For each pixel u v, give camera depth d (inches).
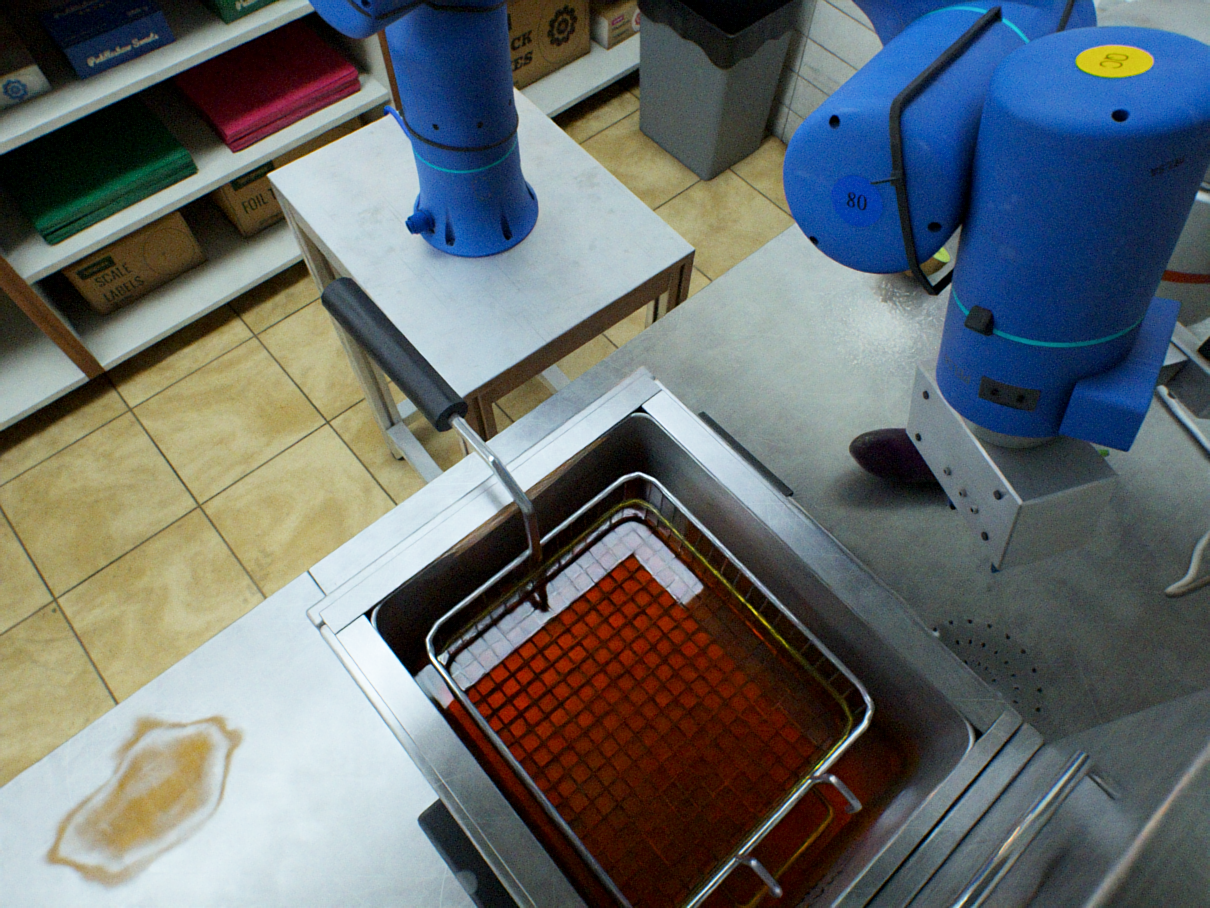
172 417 69.90
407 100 34.08
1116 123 13.17
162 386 71.33
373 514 66.08
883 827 17.61
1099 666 25.51
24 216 61.38
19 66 52.17
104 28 53.43
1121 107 13.25
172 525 65.27
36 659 60.11
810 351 30.91
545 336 38.12
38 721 58.08
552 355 39.21
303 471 67.76
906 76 16.18
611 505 22.22
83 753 23.70
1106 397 16.71
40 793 23.18
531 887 15.57
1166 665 25.57
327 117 67.07
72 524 65.13
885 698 19.79
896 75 16.26
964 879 14.39
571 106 89.20
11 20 57.31
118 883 22.17
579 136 87.03
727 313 31.67
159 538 64.73
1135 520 27.89
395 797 23.32
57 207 59.37
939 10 18.04
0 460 67.65
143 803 23.08
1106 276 15.10
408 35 31.56
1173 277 27.57
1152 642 25.91
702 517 21.93
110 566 63.56
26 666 59.85
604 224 41.46
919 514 27.83
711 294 32.10
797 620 19.63
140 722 24.09
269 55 67.67
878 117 15.70
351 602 18.11
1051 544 20.45
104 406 70.27
